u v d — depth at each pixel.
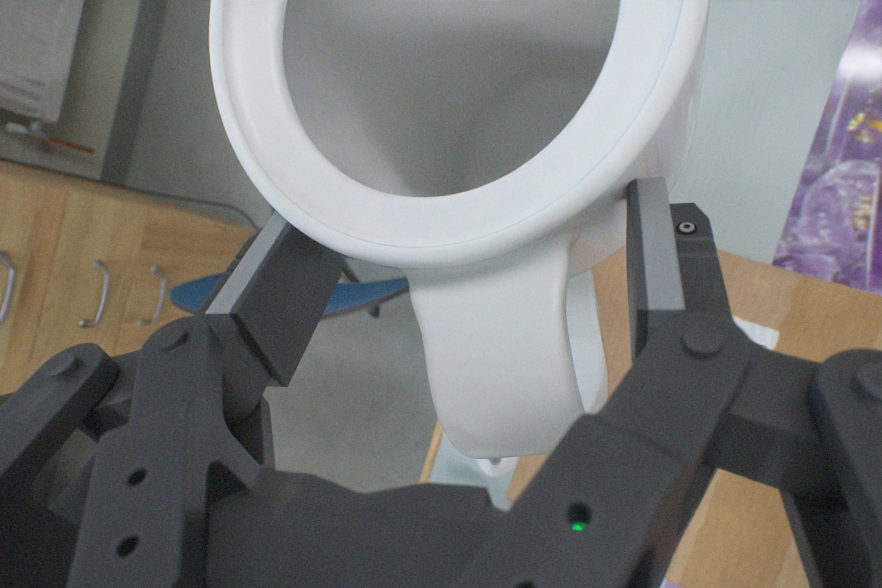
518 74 0.232
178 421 0.071
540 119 0.245
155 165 1.686
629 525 0.051
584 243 0.119
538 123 0.245
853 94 0.323
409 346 1.395
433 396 0.106
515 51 0.217
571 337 0.174
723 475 0.335
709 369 0.067
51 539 0.084
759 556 0.328
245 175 1.574
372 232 0.109
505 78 0.232
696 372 0.067
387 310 1.417
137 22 1.615
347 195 0.111
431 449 0.406
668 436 0.062
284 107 0.117
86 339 1.147
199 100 1.635
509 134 0.249
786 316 0.326
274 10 0.117
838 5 0.327
